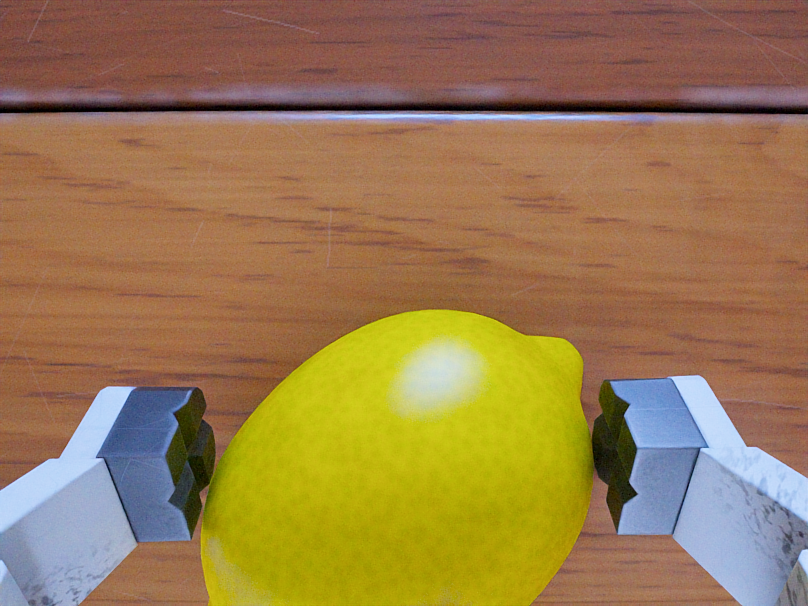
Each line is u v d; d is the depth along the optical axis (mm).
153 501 91
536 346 106
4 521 76
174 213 136
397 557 83
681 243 136
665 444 85
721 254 136
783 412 137
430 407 88
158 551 138
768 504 77
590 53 135
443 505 83
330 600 83
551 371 100
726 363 137
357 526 83
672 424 89
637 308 136
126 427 91
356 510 83
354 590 83
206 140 135
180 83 135
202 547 97
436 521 83
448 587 84
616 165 135
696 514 88
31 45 135
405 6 134
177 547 138
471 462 85
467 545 84
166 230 136
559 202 136
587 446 99
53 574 83
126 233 136
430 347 95
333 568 83
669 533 94
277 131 135
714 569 88
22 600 73
